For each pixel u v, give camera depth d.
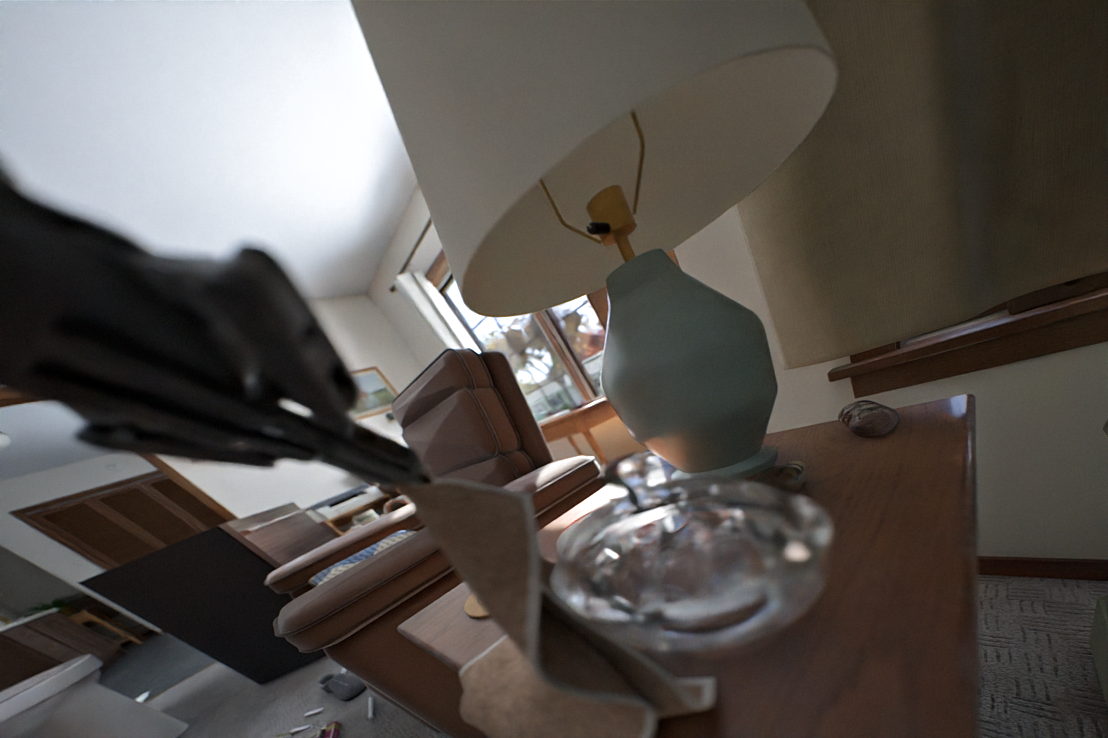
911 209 0.405
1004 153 0.392
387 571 0.564
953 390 0.572
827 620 0.188
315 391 0.114
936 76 0.341
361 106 1.457
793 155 0.420
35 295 0.082
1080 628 0.584
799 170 0.426
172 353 0.099
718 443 0.385
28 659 2.875
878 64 0.356
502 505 0.182
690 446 0.393
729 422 0.362
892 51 0.345
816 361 0.577
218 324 0.091
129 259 0.082
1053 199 0.400
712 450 0.394
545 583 0.249
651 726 0.161
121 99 1.141
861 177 0.413
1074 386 0.501
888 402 0.629
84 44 0.998
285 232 1.930
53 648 3.073
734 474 0.408
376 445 0.155
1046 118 0.371
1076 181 0.383
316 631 0.494
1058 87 0.356
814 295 0.505
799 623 0.193
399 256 2.401
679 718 0.168
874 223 0.431
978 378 0.547
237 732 1.341
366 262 2.471
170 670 2.549
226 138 1.371
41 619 3.324
